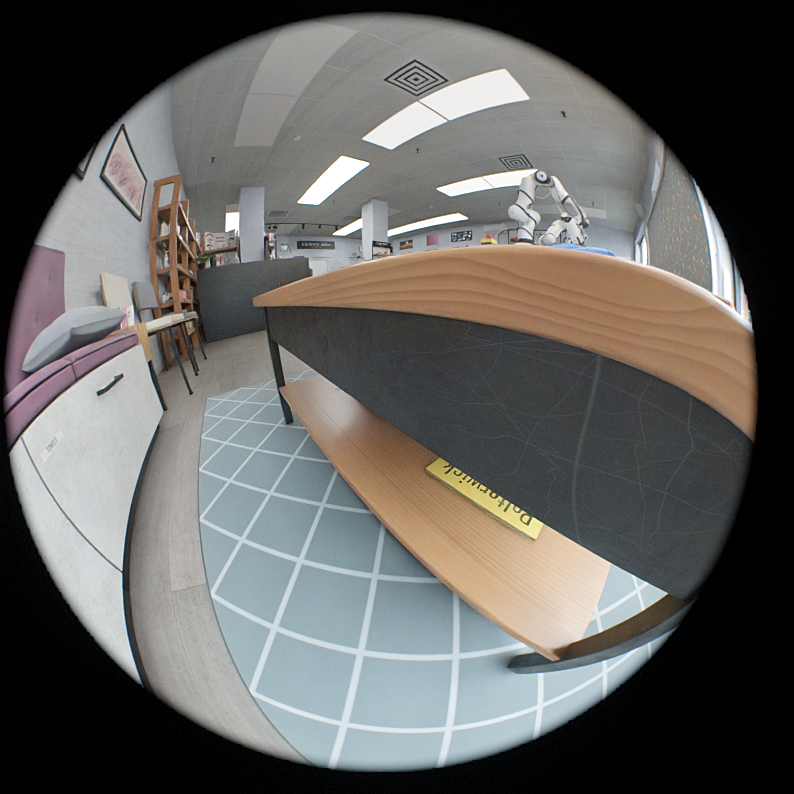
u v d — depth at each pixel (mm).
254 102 686
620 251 2644
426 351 138
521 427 98
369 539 371
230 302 2516
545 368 81
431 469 347
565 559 170
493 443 114
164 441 603
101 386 253
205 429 689
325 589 274
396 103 1115
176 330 1619
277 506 431
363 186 3634
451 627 206
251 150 1631
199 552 288
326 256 8164
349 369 232
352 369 226
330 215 5382
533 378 87
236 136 1178
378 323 170
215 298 2359
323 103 1031
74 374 151
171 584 196
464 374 119
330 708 78
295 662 146
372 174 3097
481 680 107
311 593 265
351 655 171
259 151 1726
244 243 3235
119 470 262
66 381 121
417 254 81
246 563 294
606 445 62
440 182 3307
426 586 279
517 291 55
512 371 95
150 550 237
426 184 3471
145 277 1137
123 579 123
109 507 176
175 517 344
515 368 93
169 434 646
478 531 242
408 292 91
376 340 179
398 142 2002
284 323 420
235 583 251
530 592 149
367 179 3308
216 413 799
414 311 94
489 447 117
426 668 146
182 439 628
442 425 144
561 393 77
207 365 1504
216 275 2248
